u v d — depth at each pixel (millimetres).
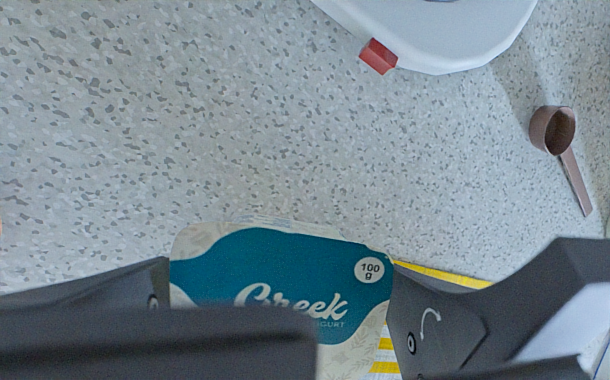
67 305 64
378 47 190
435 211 279
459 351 90
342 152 230
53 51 157
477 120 267
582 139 324
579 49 287
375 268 127
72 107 166
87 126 170
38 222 175
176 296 103
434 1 188
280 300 117
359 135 231
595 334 76
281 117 207
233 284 108
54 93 161
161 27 170
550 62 278
